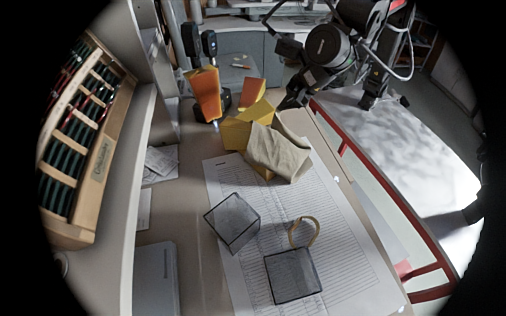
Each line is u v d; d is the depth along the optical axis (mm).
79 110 248
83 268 189
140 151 300
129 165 278
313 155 560
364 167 1494
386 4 299
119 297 177
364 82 672
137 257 362
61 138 209
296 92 383
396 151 612
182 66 1148
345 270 380
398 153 607
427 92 2249
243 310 336
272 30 356
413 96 2160
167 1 829
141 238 409
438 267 744
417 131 677
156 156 533
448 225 459
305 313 335
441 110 2029
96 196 217
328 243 413
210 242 410
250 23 1603
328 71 361
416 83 2368
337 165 541
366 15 276
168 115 496
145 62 380
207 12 1564
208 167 527
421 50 2688
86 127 259
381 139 643
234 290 356
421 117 1917
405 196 512
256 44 1689
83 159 232
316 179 511
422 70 2649
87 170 220
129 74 368
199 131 611
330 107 740
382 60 547
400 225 1212
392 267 381
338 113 719
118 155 289
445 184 537
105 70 326
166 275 346
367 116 715
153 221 433
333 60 286
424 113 1965
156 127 514
